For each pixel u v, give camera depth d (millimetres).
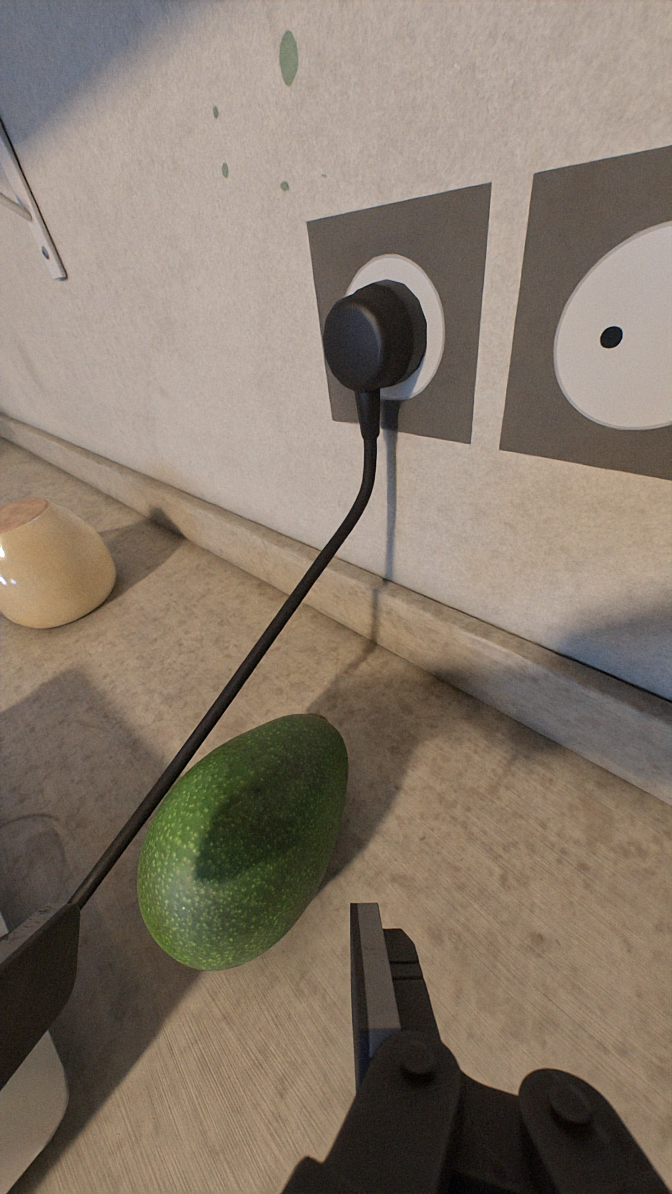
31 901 188
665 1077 128
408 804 200
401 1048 58
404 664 265
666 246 102
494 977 150
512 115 108
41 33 200
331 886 178
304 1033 145
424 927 164
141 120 189
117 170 217
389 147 130
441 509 197
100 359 358
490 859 178
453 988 149
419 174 129
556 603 183
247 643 297
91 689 283
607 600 166
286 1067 140
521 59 101
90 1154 130
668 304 108
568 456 146
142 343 296
